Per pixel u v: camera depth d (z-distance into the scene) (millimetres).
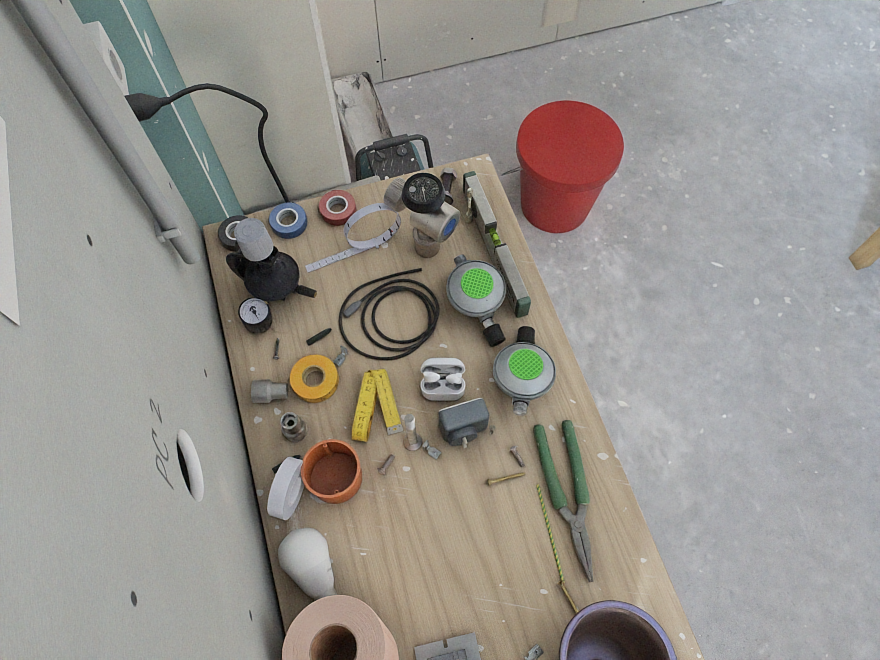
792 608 1622
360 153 1782
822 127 2219
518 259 1018
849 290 1973
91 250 536
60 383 415
